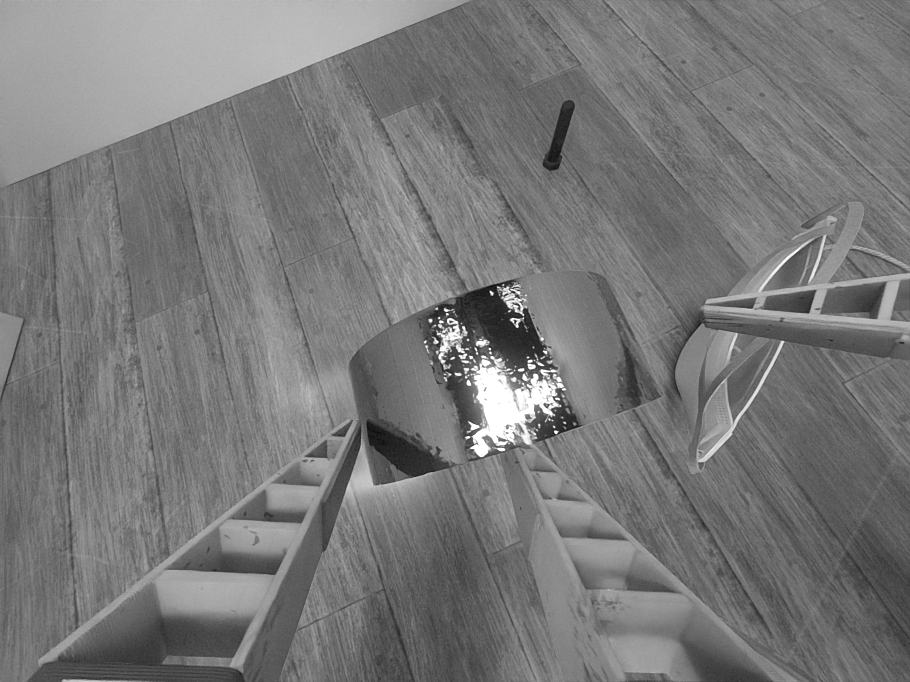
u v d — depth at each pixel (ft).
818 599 0.777
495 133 1.248
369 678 0.805
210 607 0.204
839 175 1.080
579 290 0.362
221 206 1.258
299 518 0.289
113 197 1.316
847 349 0.334
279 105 1.385
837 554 0.798
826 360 0.924
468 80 1.336
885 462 0.843
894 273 0.976
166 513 0.955
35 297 1.210
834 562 0.794
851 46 1.224
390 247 1.145
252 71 1.376
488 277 1.082
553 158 1.141
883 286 0.314
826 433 0.873
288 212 1.224
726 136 1.159
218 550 0.242
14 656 0.883
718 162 1.132
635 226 1.090
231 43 1.273
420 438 0.332
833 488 0.837
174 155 1.354
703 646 0.207
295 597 0.227
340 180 1.246
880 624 0.755
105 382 1.089
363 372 0.401
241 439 0.998
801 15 1.287
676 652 0.223
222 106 1.411
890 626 0.752
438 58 1.385
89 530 0.960
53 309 1.189
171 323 1.132
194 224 1.244
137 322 1.144
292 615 0.224
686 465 0.879
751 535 0.823
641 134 1.191
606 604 0.210
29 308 1.198
